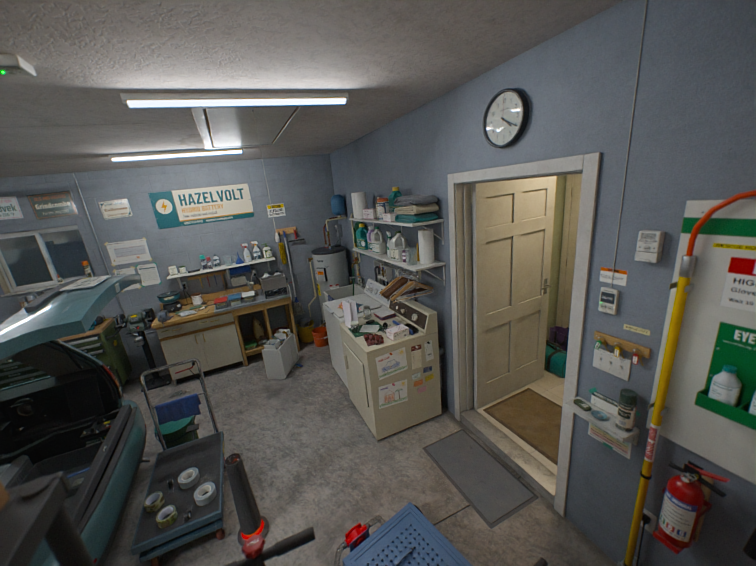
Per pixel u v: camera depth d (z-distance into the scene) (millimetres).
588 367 1664
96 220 3850
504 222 2552
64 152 2628
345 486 2409
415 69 1685
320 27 1151
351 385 3198
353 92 1950
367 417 2897
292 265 4897
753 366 1086
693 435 1290
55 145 2369
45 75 1267
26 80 1290
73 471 2330
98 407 2558
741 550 1240
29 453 2442
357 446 2774
